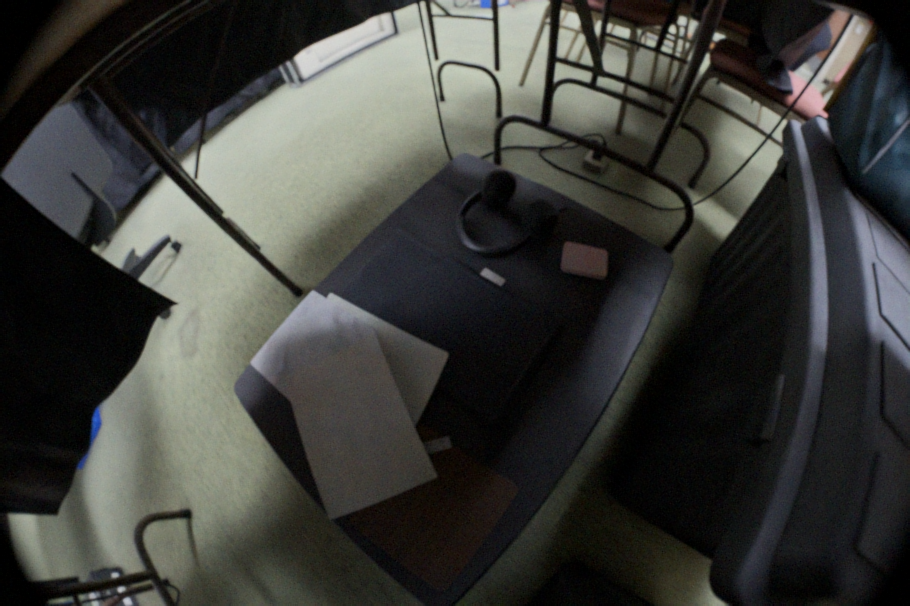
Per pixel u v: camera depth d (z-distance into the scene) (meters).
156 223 1.123
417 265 0.586
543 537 0.485
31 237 0.151
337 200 0.932
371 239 0.639
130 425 0.653
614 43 0.705
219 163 1.241
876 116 0.109
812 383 0.153
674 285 0.679
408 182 0.926
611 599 0.268
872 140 0.124
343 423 0.475
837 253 0.180
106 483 0.559
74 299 0.237
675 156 0.896
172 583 0.432
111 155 0.950
